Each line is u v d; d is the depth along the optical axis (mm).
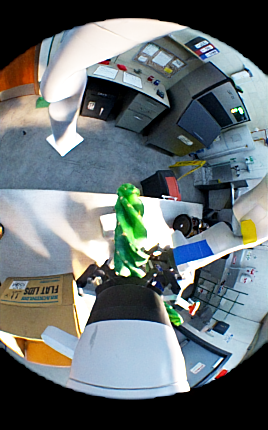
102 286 116
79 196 431
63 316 174
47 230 369
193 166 2223
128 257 191
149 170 1695
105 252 481
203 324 1250
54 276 356
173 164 1958
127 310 59
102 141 1345
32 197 339
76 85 131
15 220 300
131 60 559
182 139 1307
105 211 482
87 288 113
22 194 316
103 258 477
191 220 563
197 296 2172
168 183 1197
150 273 148
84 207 441
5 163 747
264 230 99
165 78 818
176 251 201
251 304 879
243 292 1219
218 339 699
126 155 1512
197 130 1072
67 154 1148
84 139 1232
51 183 1080
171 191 1221
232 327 803
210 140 1212
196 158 2326
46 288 271
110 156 1404
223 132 1519
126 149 1511
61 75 67
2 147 678
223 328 878
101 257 472
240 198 146
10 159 781
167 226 652
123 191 181
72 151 1174
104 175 1375
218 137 1615
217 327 988
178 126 1055
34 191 342
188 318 1626
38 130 923
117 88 890
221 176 2103
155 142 1484
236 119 735
